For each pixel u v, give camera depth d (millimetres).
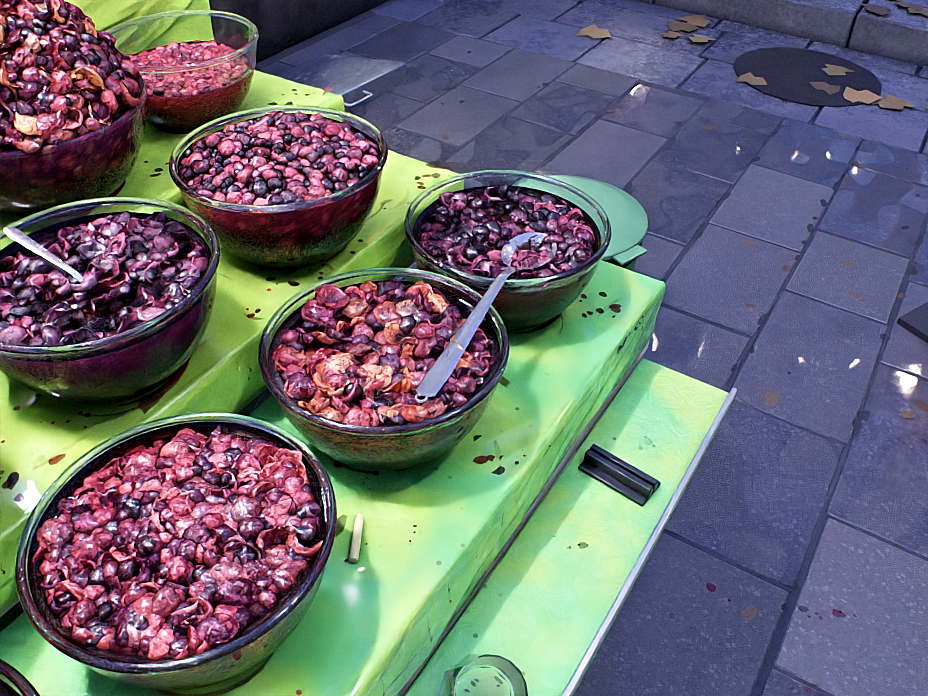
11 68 869
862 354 2025
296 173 969
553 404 1017
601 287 1200
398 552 850
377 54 3410
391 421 827
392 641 774
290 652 763
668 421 1160
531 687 863
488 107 3042
